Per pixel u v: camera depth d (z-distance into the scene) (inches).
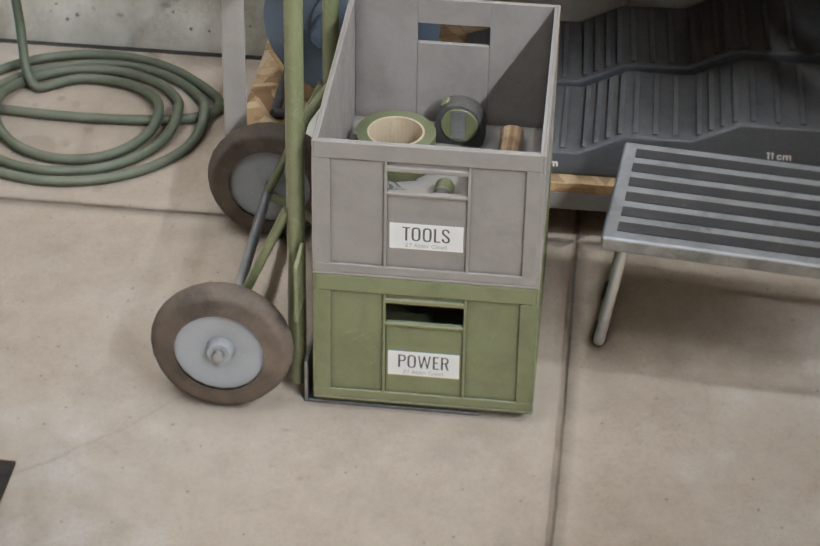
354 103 126.67
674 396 119.77
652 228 117.86
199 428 117.17
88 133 142.58
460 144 124.77
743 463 115.04
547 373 121.42
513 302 113.82
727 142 129.10
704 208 119.55
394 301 114.66
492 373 116.46
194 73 149.28
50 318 125.44
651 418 118.15
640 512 111.72
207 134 142.57
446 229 112.14
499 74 124.99
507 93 125.56
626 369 121.78
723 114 130.18
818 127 128.25
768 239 117.15
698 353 123.06
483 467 114.62
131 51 151.79
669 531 110.53
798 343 123.92
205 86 146.58
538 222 111.14
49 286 128.10
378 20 124.13
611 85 135.66
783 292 128.09
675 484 113.58
